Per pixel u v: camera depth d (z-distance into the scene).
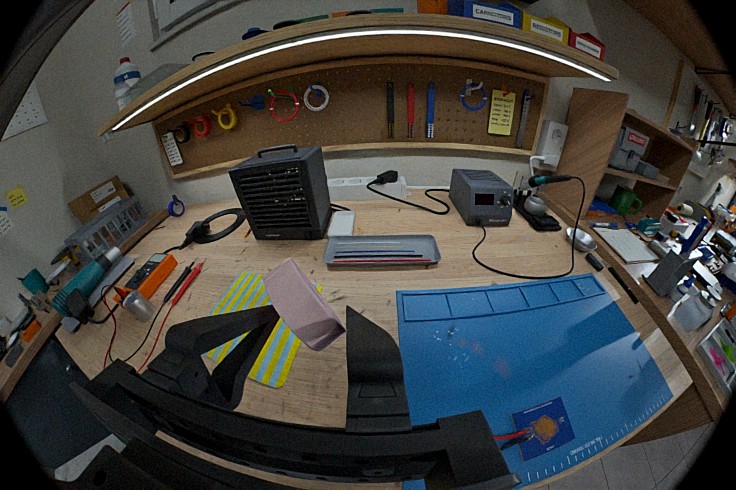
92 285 0.248
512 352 0.183
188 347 0.058
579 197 0.387
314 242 0.387
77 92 0.284
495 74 0.355
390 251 0.346
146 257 0.376
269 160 0.315
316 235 0.382
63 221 0.355
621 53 0.214
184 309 0.256
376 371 0.058
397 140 0.488
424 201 0.497
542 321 0.205
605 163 0.288
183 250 0.392
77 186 0.412
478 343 0.201
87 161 0.444
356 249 0.358
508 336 0.200
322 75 0.394
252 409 0.154
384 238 0.371
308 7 0.302
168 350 0.057
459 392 0.161
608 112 0.244
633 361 0.114
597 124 0.285
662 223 0.304
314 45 0.267
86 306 0.185
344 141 0.497
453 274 0.297
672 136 0.178
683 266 0.148
